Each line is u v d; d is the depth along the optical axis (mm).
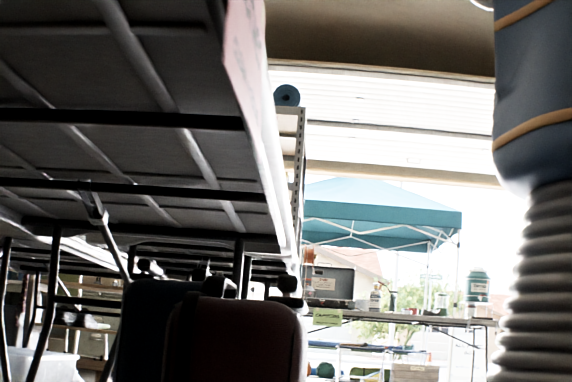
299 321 911
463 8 4760
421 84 5118
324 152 6942
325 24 5334
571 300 933
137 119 907
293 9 5131
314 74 5049
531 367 965
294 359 889
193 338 890
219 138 1036
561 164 977
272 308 897
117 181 1406
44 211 1847
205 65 752
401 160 6906
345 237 10820
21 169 1336
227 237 1911
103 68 782
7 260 2269
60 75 813
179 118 901
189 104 890
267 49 5944
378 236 10829
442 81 4954
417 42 5454
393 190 9162
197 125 901
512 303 1053
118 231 1944
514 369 1009
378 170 7183
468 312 6398
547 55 1052
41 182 1402
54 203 1734
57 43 714
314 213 8556
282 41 5746
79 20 654
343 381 9153
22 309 4120
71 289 5222
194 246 2180
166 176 1304
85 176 1382
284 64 5054
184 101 880
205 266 2453
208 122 898
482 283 6029
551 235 1012
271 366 875
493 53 5444
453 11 4831
